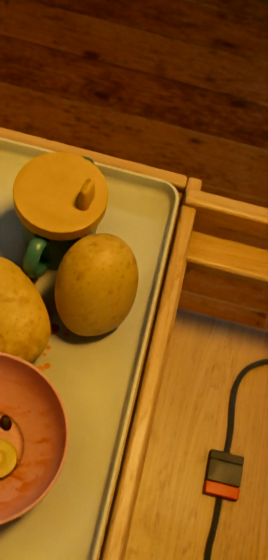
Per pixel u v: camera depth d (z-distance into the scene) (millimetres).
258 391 784
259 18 1840
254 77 1747
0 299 525
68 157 556
